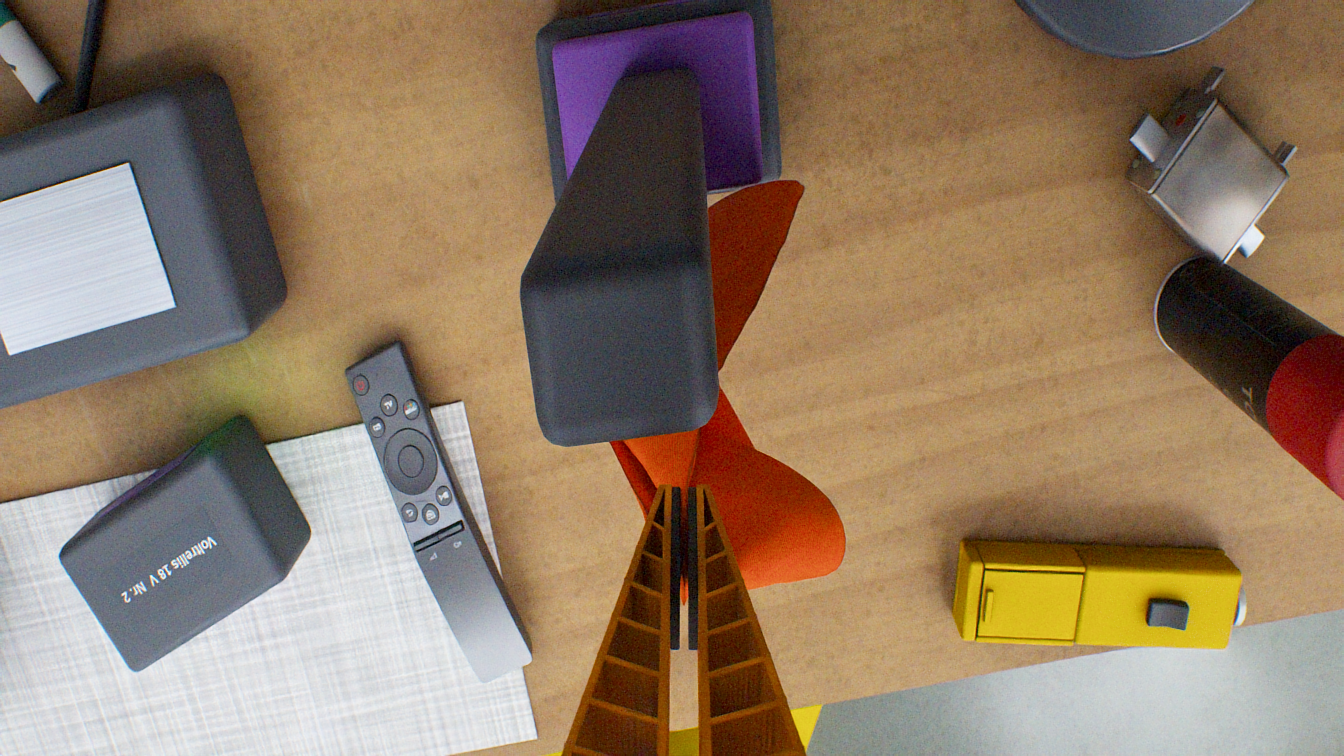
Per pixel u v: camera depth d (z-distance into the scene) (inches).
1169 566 20.59
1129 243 19.46
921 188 19.30
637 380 7.33
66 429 21.42
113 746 23.66
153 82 19.24
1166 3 17.40
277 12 18.79
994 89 18.72
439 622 22.37
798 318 20.13
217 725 23.38
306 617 22.45
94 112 17.29
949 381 20.40
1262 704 56.41
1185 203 18.05
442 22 18.73
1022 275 19.72
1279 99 18.59
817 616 22.07
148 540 19.99
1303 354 15.46
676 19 16.88
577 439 7.53
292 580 22.19
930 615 21.96
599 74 16.57
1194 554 21.02
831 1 18.38
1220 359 17.35
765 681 6.77
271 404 21.08
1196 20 17.52
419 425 20.37
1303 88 18.52
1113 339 20.02
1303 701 56.26
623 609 7.32
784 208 14.91
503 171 19.49
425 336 20.53
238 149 18.97
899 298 19.94
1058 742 57.61
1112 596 20.70
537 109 19.13
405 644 22.56
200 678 23.02
